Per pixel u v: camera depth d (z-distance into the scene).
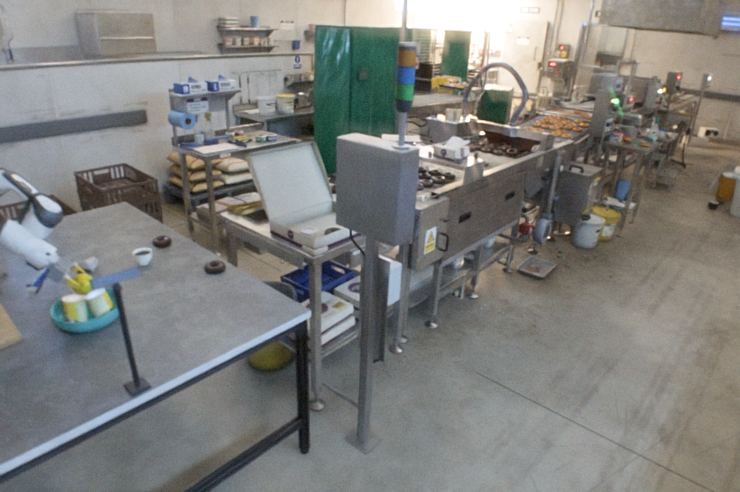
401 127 1.615
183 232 4.408
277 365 2.727
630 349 3.025
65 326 1.634
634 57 9.993
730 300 3.637
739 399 2.608
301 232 2.179
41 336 1.668
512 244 3.855
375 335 2.052
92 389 1.444
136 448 2.175
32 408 1.355
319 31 4.805
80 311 1.697
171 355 1.615
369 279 1.917
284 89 5.840
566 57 10.828
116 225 2.588
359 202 1.782
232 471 1.868
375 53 4.865
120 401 1.406
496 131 4.044
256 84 5.520
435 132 4.223
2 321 1.710
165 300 1.927
